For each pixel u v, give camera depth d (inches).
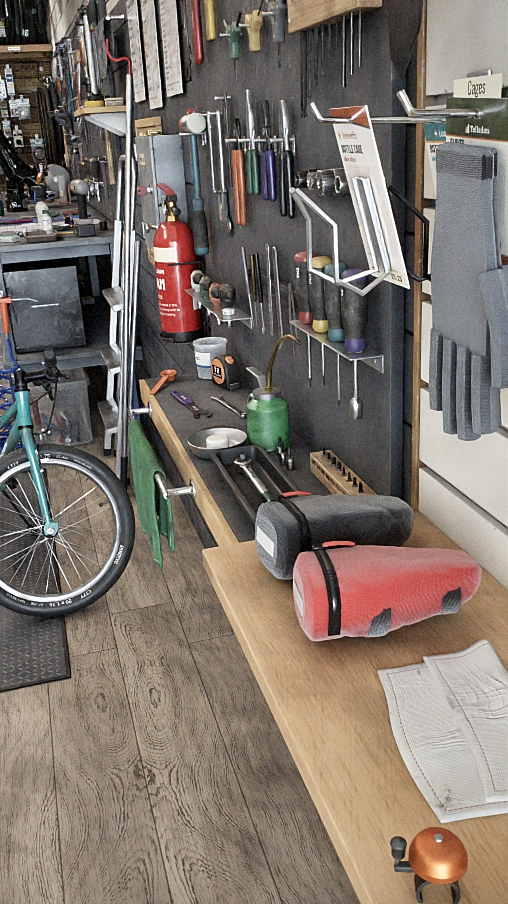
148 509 58.98
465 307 24.14
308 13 41.12
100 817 67.86
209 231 75.35
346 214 43.36
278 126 51.97
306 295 47.70
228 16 59.09
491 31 28.47
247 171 57.45
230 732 76.55
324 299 45.46
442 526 37.93
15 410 97.89
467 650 28.87
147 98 101.08
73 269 140.15
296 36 46.56
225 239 69.89
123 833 66.17
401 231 38.60
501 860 21.05
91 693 83.06
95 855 64.30
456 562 29.96
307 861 62.67
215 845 64.55
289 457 51.65
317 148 46.00
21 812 68.84
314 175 44.23
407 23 28.10
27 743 76.69
